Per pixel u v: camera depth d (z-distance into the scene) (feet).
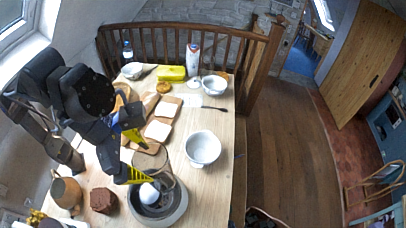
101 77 0.559
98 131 0.707
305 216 3.437
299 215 3.484
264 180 4.241
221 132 2.254
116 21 4.768
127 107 0.713
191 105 2.560
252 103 5.215
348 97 4.923
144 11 6.180
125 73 2.942
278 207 3.705
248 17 5.666
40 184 2.910
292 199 3.819
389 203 2.711
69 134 4.159
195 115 2.434
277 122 5.676
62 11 1.634
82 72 0.479
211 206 1.618
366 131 5.679
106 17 3.668
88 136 0.688
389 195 2.976
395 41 1.486
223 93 2.790
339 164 4.467
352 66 4.450
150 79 2.976
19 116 0.851
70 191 1.315
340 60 5.275
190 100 2.632
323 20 9.209
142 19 6.541
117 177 0.752
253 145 4.998
